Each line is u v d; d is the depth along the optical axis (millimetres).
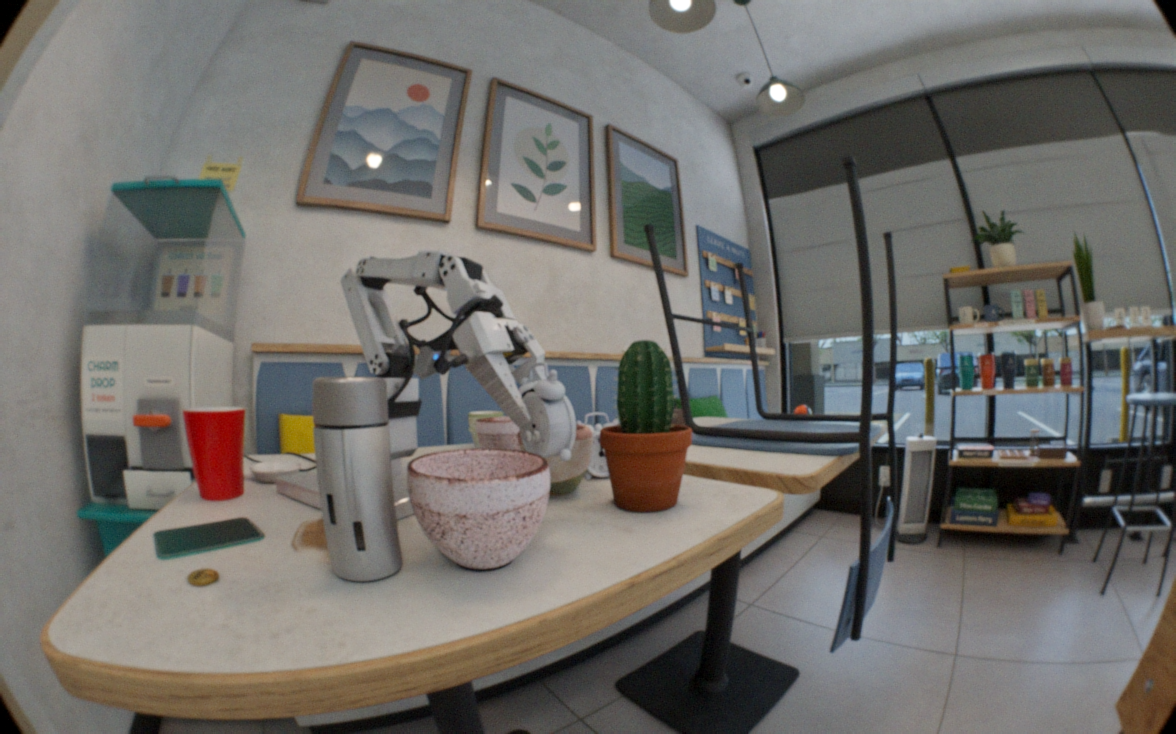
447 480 195
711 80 2079
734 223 2409
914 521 1404
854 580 441
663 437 326
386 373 367
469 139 1265
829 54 1582
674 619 1182
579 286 1569
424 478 199
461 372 1186
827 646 859
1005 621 566
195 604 105
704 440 681
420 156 1138
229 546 179
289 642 112
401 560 213
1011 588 695
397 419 368
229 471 273
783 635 979
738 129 2509
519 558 244
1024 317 1099
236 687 72
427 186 1160
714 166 2319
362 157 1009
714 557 265
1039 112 732
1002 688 339
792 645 914
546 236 1441
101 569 76
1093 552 498
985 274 1107
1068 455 775
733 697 727
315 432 187
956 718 356
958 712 370
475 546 201
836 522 1861
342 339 1007
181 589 110
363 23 935
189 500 237
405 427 379
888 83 1468
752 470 476
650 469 330
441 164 1186
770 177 2360
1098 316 613
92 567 241
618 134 1738
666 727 666
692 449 657
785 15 1368
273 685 84
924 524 1370
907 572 1133
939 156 1382
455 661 139
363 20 932
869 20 1184
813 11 1274
